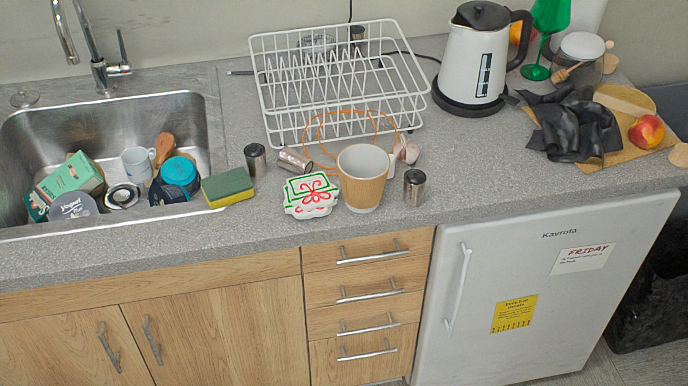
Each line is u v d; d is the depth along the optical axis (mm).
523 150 1381
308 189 1260
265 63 1530
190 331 1455
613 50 1870
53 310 1302
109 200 1514
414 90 1530
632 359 2036
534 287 1541
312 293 1442
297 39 1630
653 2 1771
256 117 1462
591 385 1974
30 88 1535
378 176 1170
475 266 1423
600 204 1359
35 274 1155
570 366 1921
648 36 1858
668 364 2023
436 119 1454
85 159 1453
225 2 1517
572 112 1344
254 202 1277
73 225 1232
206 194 1245
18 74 1545
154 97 1524
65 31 1204
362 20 1627
